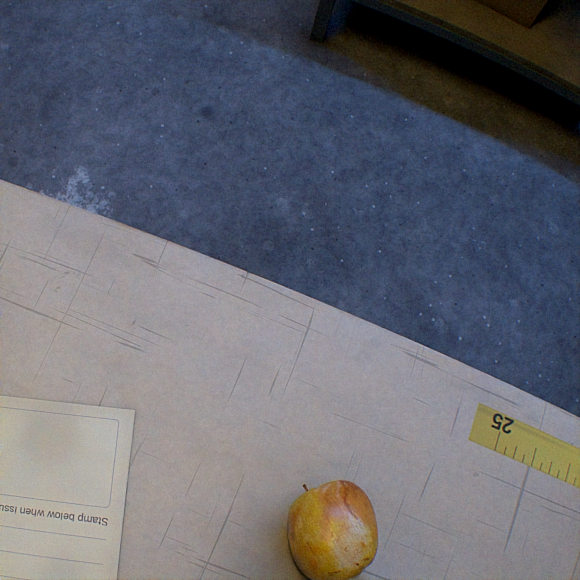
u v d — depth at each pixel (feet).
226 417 1.031
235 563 0.978
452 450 1.011
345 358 1.050
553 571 0.956
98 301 1.079
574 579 0.951
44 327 1.071
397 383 1.039
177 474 1.012
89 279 1.089
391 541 0.979
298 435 1.022
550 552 0.964
